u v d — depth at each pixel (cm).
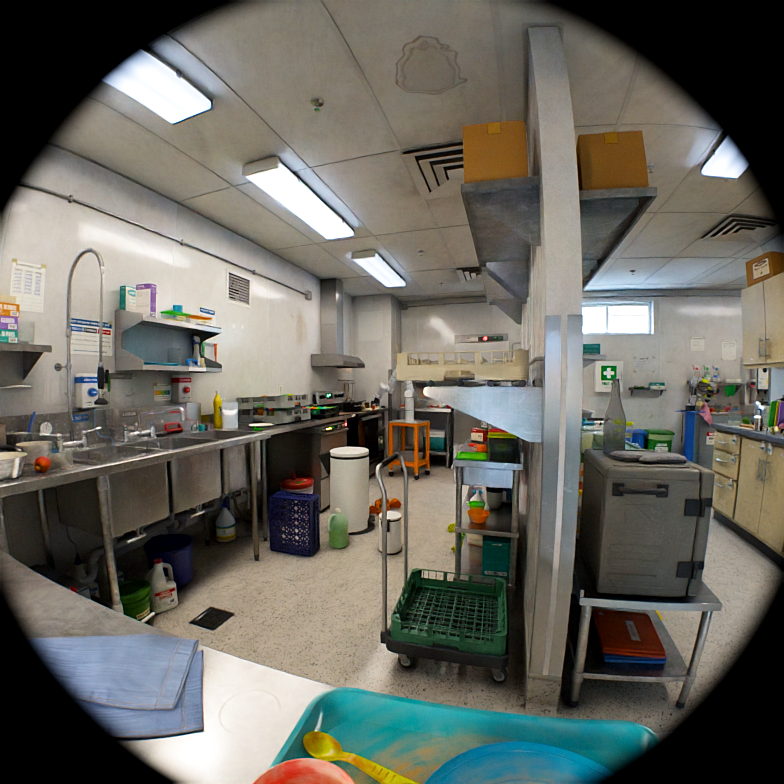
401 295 584.7
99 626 48.0
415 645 152.5
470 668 158.5
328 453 321.0
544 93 121.3
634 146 125.8
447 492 437.4
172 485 200.0
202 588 222.8
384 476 513.7
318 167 229.3
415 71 150.3
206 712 35.6
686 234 309.5
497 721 33.8
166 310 264.0
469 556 236.1
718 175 193.2
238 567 253.0
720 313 484.6
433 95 165.8
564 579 128.5
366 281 502.5
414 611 177.2
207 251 297.6
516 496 197.1
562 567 128.6
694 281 454.9
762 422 252.8
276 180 230.3
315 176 240.3
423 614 174.7
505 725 33.4
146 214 241.3
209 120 177.3
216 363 285.6
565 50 130.4
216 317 314.1
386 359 578.5
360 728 34.6
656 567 121.8
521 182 133.5
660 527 121.1
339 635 183.1
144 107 159.2
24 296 169.6
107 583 198.2
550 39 118.4
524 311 280.5
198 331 283.0
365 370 590.0
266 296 380.9
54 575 156.6
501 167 139.2
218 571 245.8
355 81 156.4
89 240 203.7
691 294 495.9
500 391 138.5
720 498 302.3
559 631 129.7
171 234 263.7
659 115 161.4
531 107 148.4
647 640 137.5
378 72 151.0
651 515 121.9
